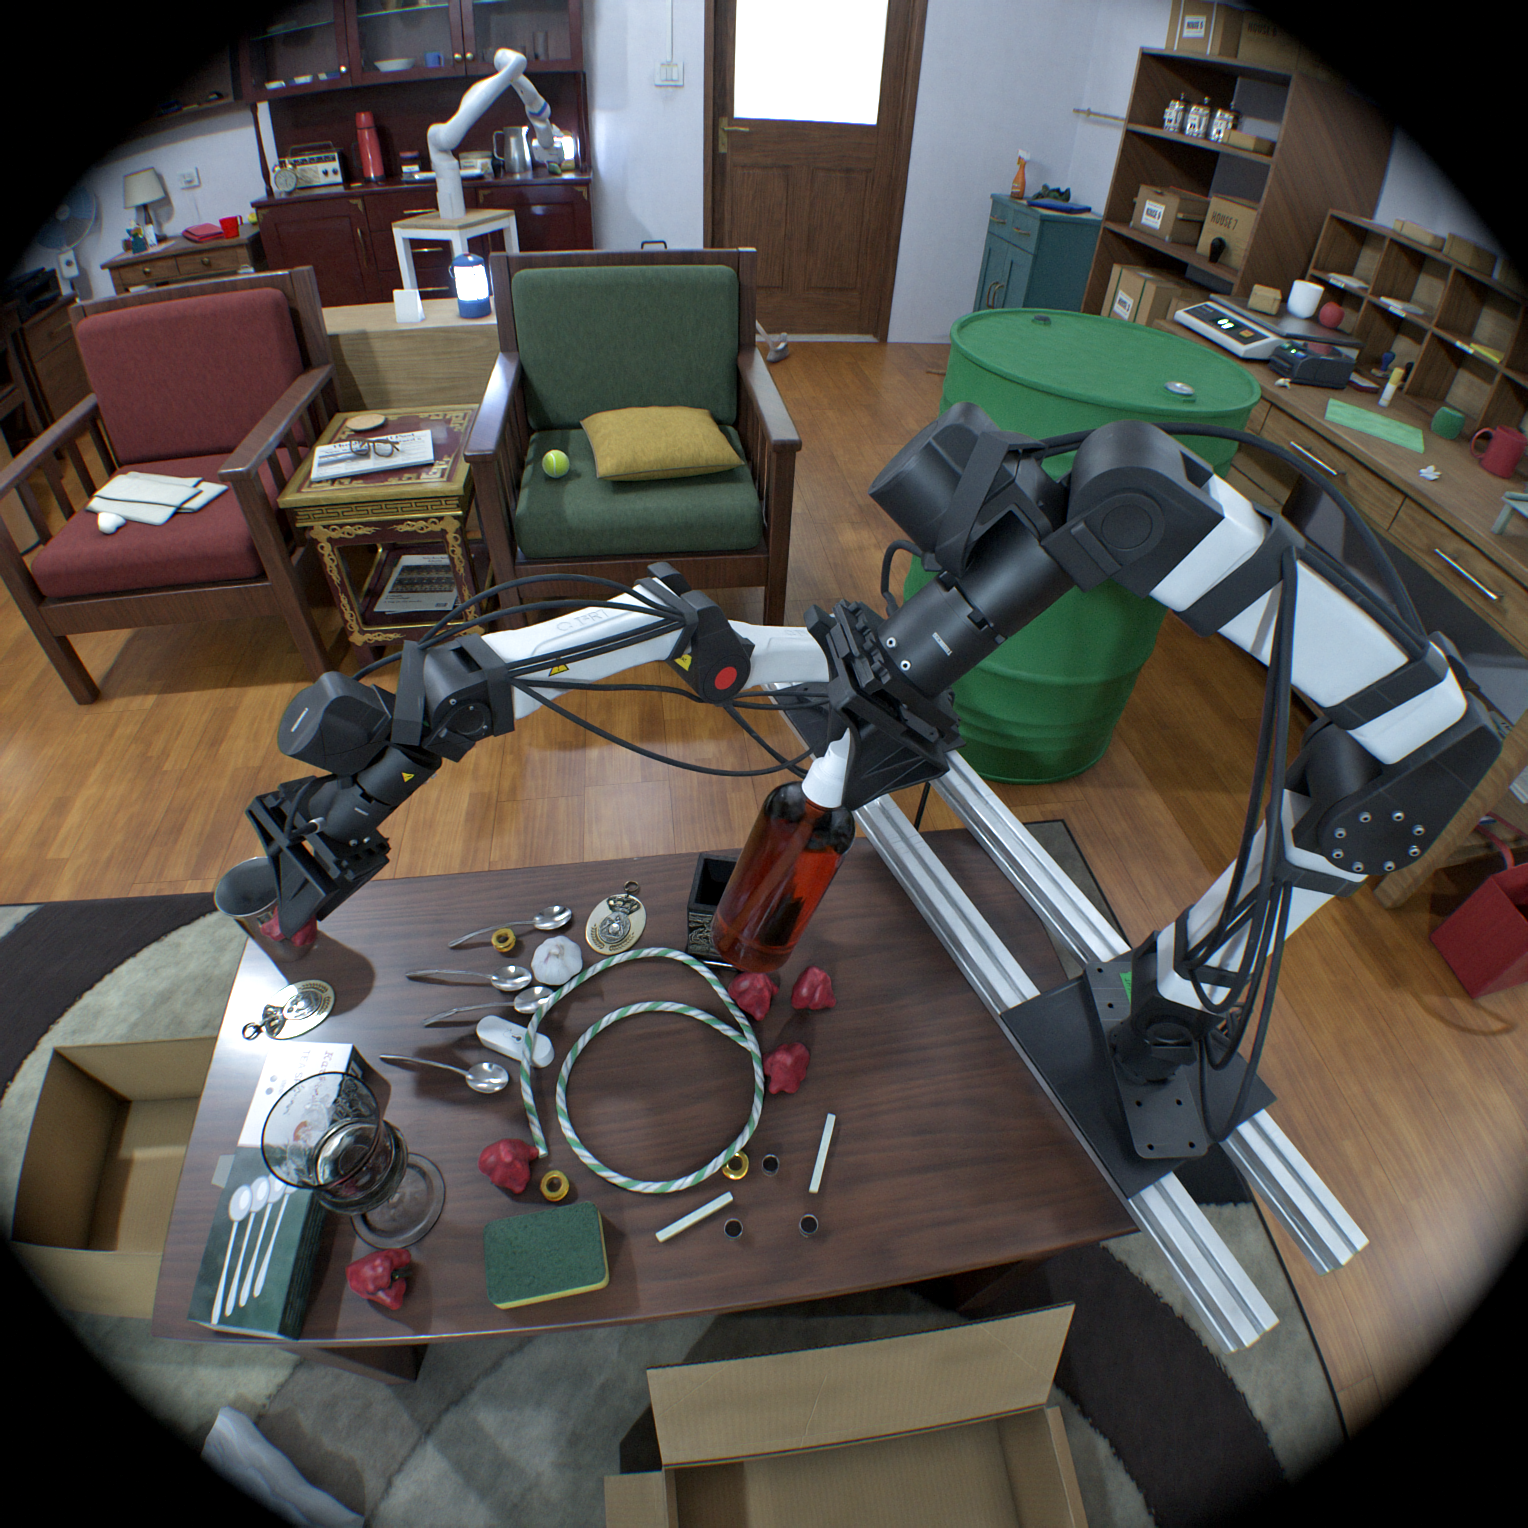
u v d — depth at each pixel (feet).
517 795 5.697
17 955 4.440
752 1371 2.334
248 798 5.553
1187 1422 3.068
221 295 5.918
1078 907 2.811
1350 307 6.931
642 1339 3.322
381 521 5.767
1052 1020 2.454
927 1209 2.175
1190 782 6.085
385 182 10.345
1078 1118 2.226
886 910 2.917
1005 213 11.993
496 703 2.063
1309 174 6.462
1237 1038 1.650
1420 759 1.269
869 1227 2.136
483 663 2.020
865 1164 2.263
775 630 2.771
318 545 5.806
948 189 12.310
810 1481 2.931
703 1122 2.335
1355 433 5.209
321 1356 2.442
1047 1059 2.359
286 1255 1.863
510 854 5.308
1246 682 7.074
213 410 6.395
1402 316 5.858
